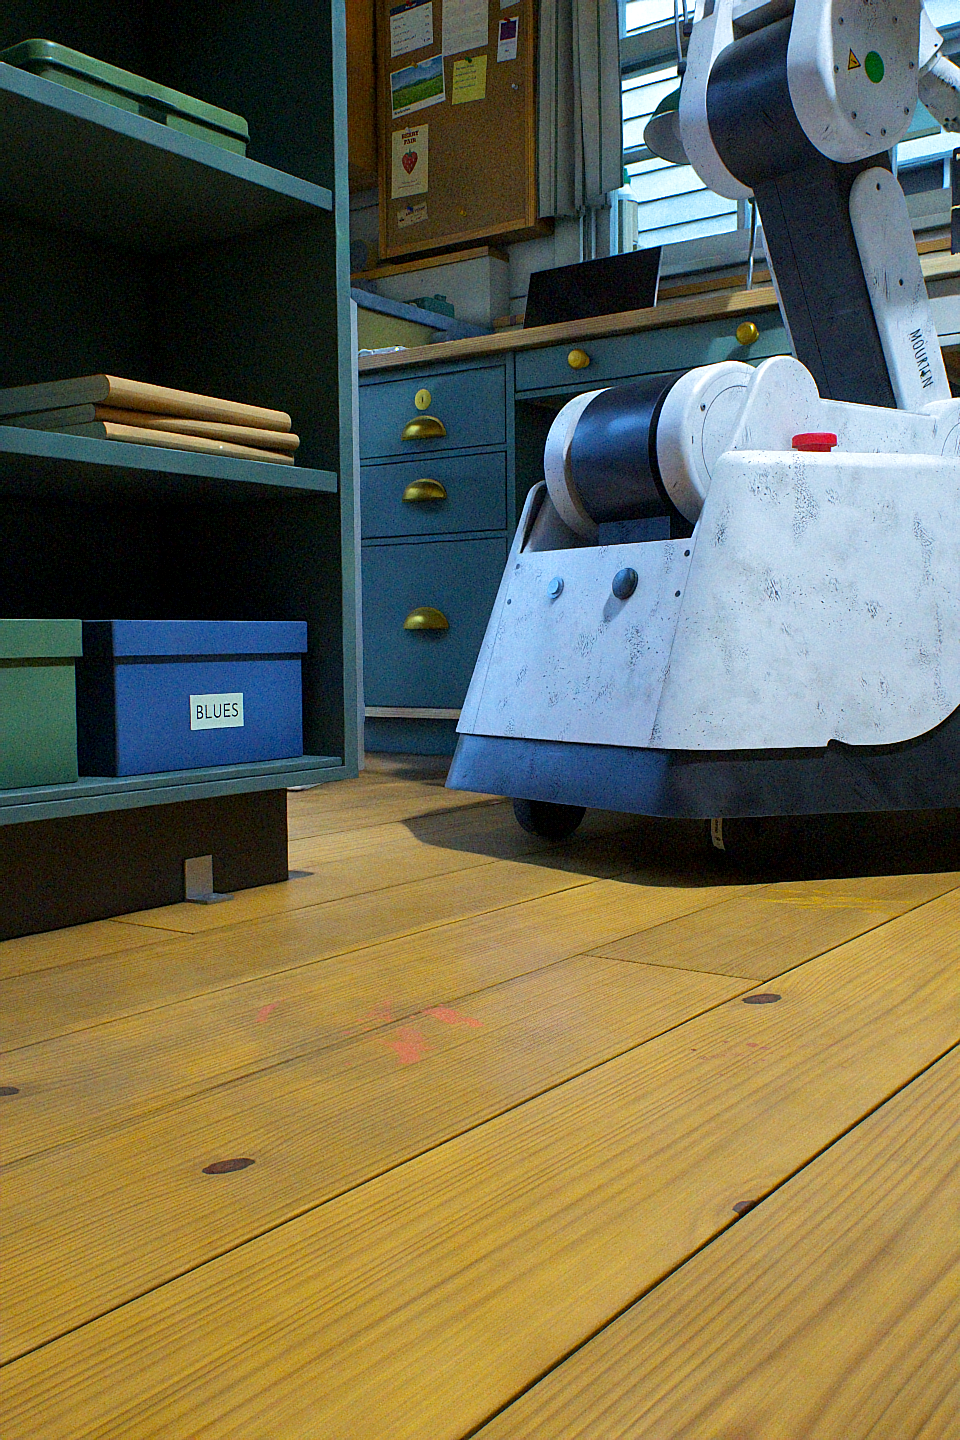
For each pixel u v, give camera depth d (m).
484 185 3.070
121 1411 0.387
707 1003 0.807
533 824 1.457
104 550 1.296
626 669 1.251
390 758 2.521
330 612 1.227
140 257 1.323
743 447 1.259
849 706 1.205
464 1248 0.486
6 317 1.206
